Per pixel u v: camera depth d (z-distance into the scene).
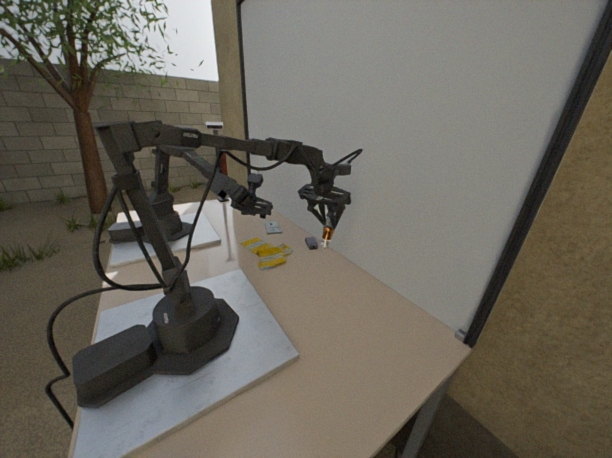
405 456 0.754
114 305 0.619
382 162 0.651
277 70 1.010
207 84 4.405
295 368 0.474
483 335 0.595
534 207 0.389
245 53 1.241
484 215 0.470
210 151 4.852
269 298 0.662
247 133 1.425
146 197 0.394
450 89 0.475
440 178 0.528
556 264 0.453
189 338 0.461
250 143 0.426
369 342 0.536
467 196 0.489
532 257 0.482
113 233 0.886
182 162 4.637
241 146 0.420
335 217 0.583
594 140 0.384
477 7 0.412
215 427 0.378
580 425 0.468
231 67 1.673
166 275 0.428
